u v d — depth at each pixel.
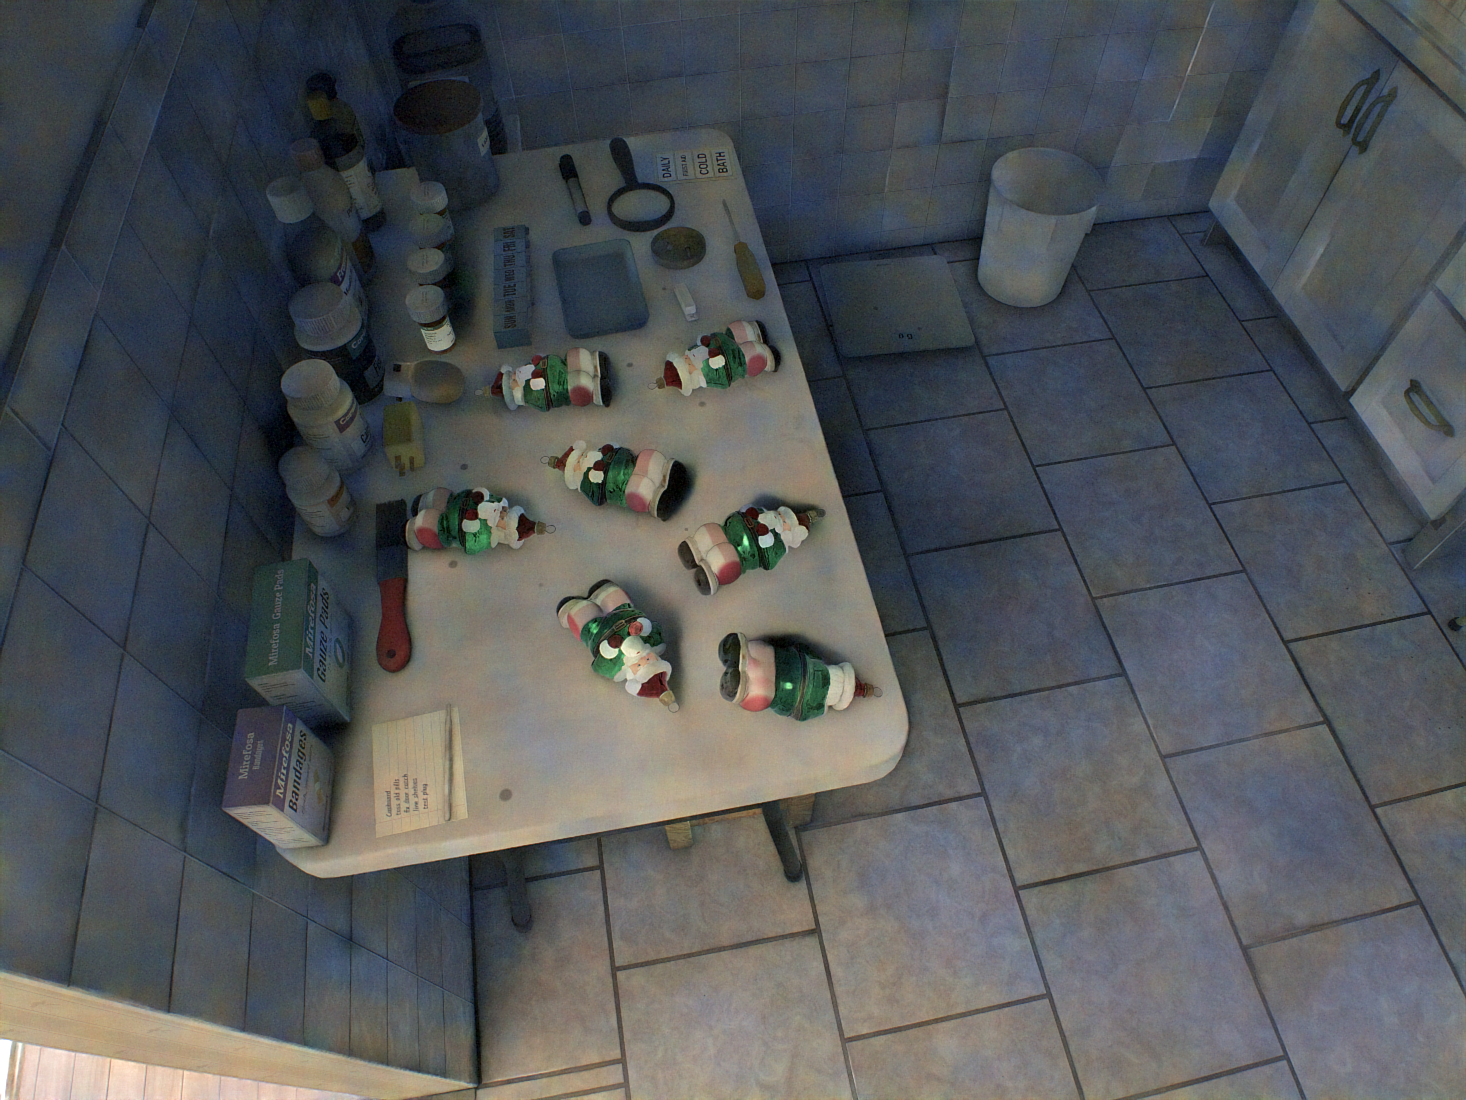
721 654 0.765
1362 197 1.673
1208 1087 1.264
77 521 0.589
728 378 0.972
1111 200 2.228
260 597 0.746
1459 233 1.482
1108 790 1.505
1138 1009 1.324
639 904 1.421
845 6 1.722
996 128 2.005
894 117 1.942
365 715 0.802
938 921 1.400
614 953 1.383
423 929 1.170
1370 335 1.710
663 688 0.784
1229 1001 1.325
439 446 0.965
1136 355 2.034
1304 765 1.518
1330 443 1.893
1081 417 1.939
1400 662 1.617
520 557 0.889
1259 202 1.953
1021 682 1.613
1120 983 1.344
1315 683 1.599
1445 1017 1.299
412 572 0.881
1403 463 1.682
